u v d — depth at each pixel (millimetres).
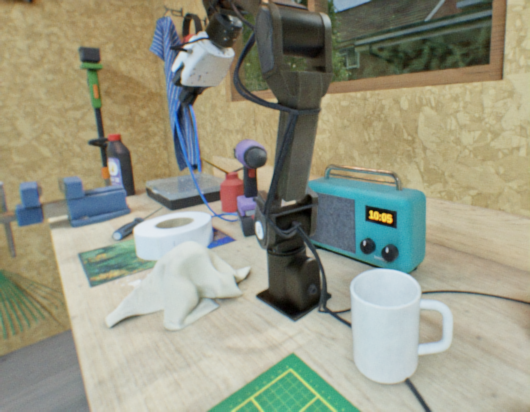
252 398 328
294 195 453
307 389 337
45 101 1623
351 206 585
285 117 399
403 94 735
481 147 624
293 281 466
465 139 645
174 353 395
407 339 337
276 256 475
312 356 386
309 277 472
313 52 410
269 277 491
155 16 1886
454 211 659
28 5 1548
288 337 419
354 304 349
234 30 616
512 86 571
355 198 581
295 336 421
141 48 1903
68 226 865
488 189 625
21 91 1558
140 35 1893
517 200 590
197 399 331
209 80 693
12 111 1542
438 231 691
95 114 1648
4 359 1566
